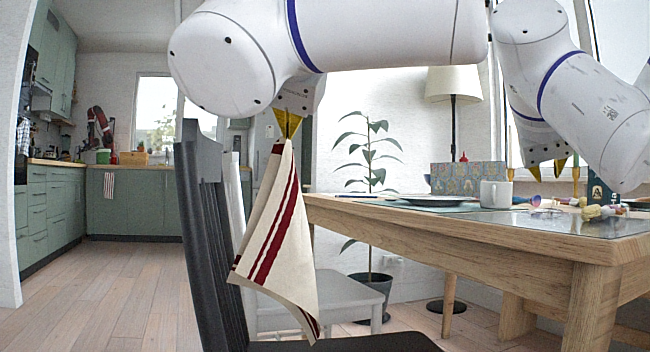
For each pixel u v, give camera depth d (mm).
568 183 1810
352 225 1161
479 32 241
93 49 4362
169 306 2229
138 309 2094
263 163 4730
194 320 2044
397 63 287
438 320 2178
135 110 4781
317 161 2354
